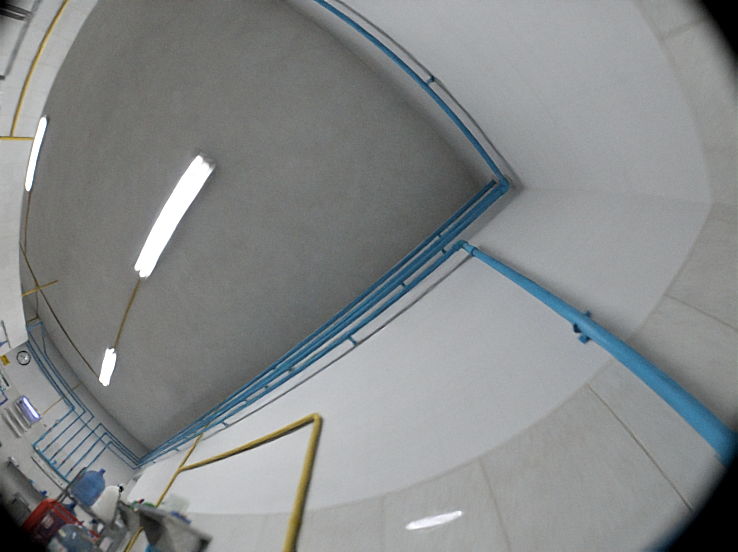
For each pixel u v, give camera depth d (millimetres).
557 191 649
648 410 126
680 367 116
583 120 369
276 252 1480
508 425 290
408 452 385
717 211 124
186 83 1206
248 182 1376
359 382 732
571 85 328
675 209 221
